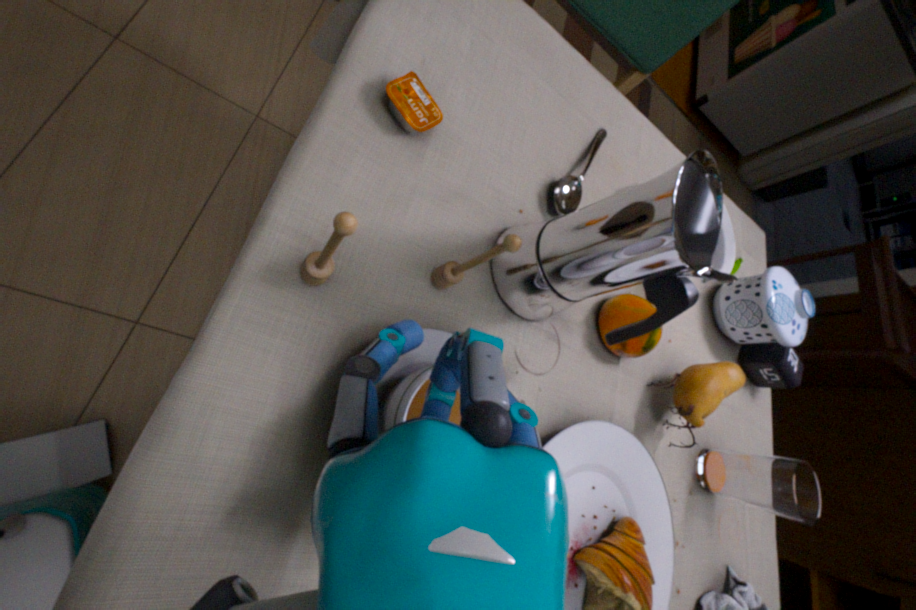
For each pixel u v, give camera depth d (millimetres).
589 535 356
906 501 1101
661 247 231
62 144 775
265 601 114
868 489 1172
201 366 227
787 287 501
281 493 238
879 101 2063
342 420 129
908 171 3993
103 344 755
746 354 579
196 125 906
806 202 3282
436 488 90
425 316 313
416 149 336
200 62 935
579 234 278
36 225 735
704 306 559
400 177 322
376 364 158
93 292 760
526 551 86
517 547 86
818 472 1277
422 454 93
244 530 225
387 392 278
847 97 2060
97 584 190
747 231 686
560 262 295
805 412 1364
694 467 477
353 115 308
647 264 247
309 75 1078
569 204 423
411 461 93
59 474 605
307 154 282
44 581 509
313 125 290
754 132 2378
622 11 831
